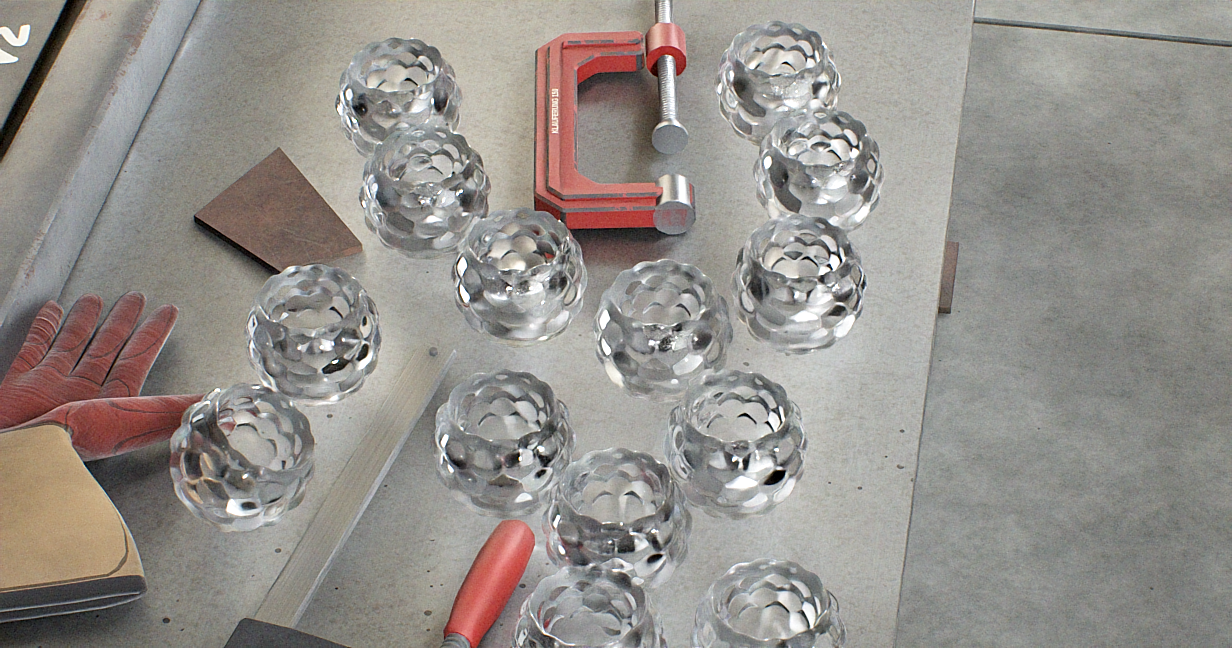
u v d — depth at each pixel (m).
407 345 1.996
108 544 1.826
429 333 2.005
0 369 1.919
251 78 2.230
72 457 1.841
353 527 1.848
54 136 2.074
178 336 2.003
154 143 2.169
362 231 2.089
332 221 2.088
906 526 1.863
